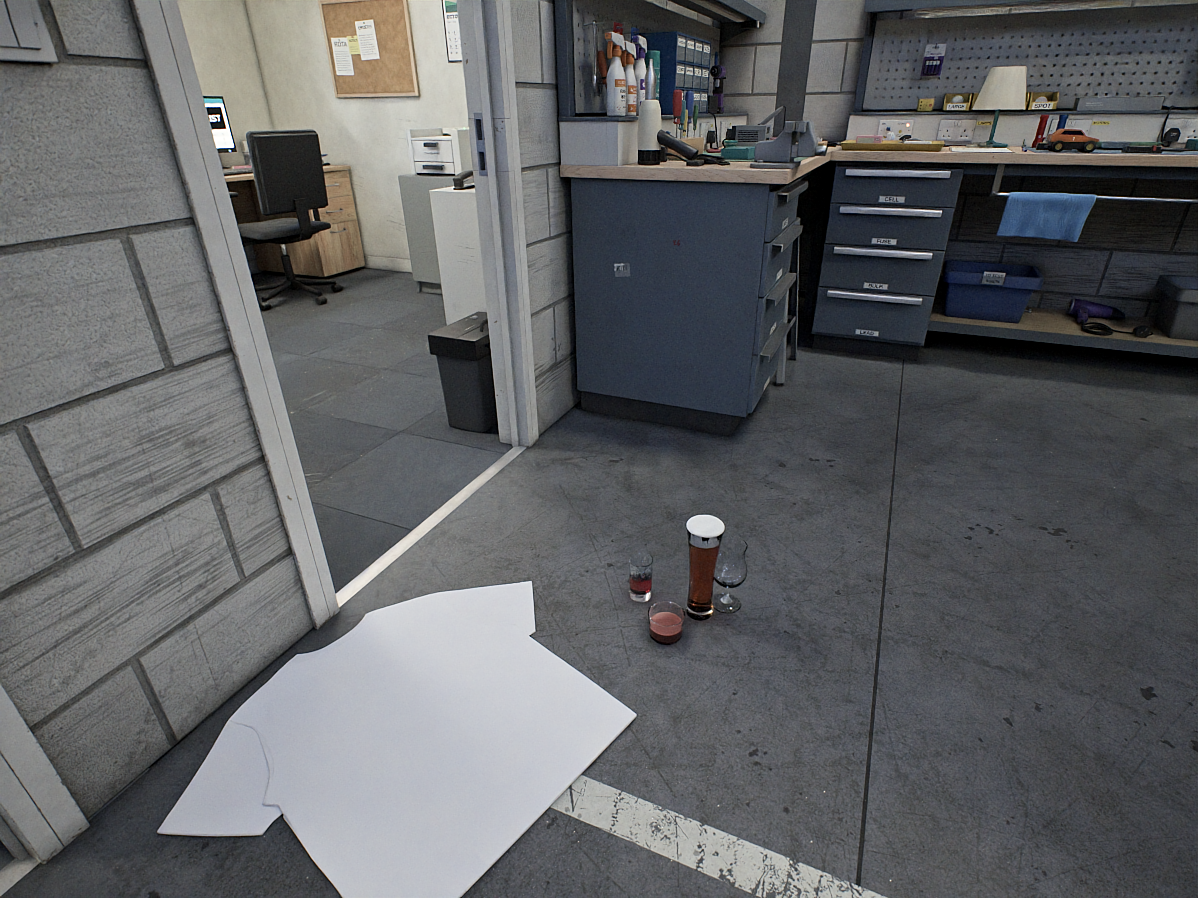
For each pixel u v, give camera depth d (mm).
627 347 2344
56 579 976
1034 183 3080
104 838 1061
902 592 1583
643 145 2041
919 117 2973
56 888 993
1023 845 1039
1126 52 2724
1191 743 1202
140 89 961
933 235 2720
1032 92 2892
